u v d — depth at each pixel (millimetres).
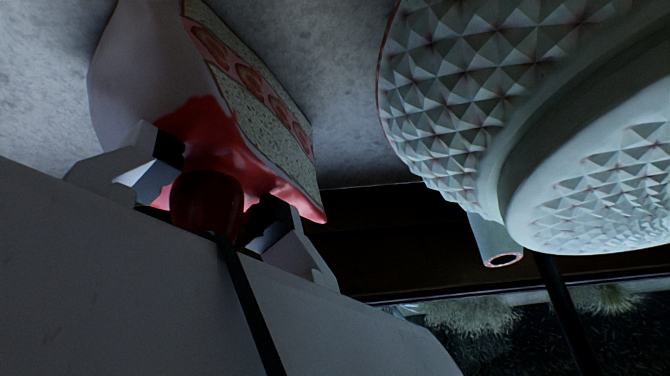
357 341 100
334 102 194
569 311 140
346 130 213
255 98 144
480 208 135
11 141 193
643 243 130
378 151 232
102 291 55
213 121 115
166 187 134
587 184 94
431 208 252
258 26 154
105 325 53
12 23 143
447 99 104
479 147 107
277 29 156
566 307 141
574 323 137
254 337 65
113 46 132
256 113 139
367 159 237
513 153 102
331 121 205
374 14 155
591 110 79
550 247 131
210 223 115
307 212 163
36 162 208
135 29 122
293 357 78
